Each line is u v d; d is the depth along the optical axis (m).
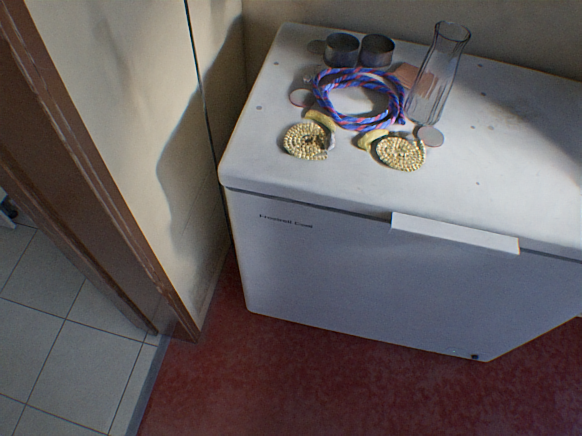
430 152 0.769
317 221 0.806
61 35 0.447
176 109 0.831
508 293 0.877
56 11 0.427
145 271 0.851
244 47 1.213
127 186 0.697
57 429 1.201
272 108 0.822
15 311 1.414
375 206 0.712
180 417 1.248
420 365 1.361
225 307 1.461
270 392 1.302
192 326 1.280
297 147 0.757
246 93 1.361
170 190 0.894
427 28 1.022
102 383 1.293
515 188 0.728
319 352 1.381
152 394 1.283
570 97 0.892
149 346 1.371
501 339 1.120
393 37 1.070
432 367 1.358
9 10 0.357
